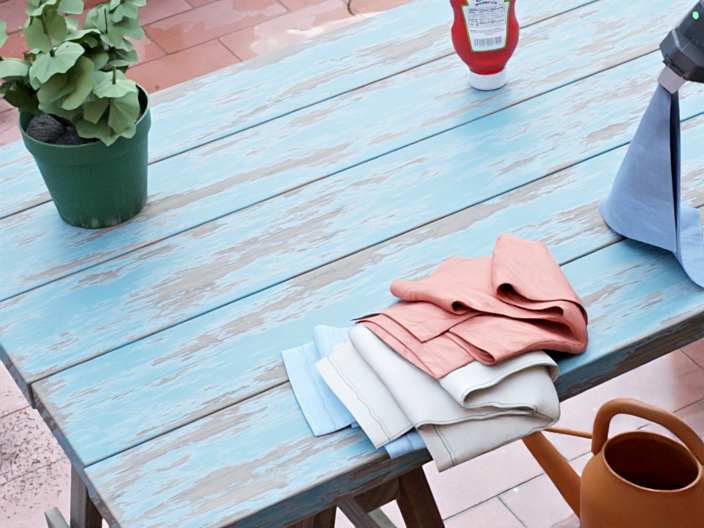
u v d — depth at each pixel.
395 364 1.645
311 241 1.888
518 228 1.875
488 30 2.045
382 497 1.709
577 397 2.788
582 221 1.876
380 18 2.253
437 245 1.864
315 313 1.791
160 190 1.989
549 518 2.587
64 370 1.758
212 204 1.958
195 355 1.755
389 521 2.246
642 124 1.748
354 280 1.829
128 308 1.824
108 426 1.683
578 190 1.920
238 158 2.027
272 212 1.937
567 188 1.925
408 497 1.770
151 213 1.955
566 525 2.574
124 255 1.897
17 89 1.891
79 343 1.785
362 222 1.908
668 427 2.305
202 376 1.729
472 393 1.626
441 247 1.861
